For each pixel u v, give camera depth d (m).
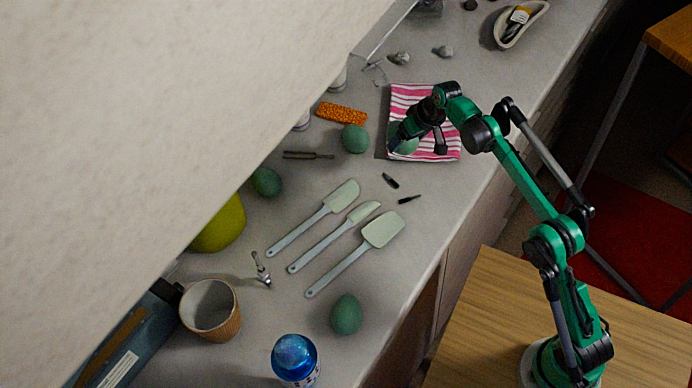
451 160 1.264
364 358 1.058
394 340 1.317
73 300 0.346
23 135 0.267
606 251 2.232
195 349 1.089
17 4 0.237
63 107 0.278
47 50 0.258
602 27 1.853
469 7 1.522
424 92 1.374
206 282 1.046
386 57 1.463
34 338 0.332
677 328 1.128
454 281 1.730
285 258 1.178
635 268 2.187
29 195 0.285
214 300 1.096
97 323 0.375
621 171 2.419
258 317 1.114
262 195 1.264
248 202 1.257
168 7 0.306
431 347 2.077
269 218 1.232
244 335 1.097
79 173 0.305
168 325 1.077
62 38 0.261
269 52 0.401
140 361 1.051
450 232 1.185
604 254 2.226
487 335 1.144
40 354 0.342
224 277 1.164
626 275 2.175
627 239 2.253
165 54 0.319
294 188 1.269
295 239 1.200
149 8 0.296
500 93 1.374
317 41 0.448
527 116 1.333
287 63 0.426
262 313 1.118
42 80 0.262
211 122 0.381
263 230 1.217
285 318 1.109
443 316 1.879
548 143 2.035
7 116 0.256
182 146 0.367
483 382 1.097
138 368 1.056
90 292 0.355
